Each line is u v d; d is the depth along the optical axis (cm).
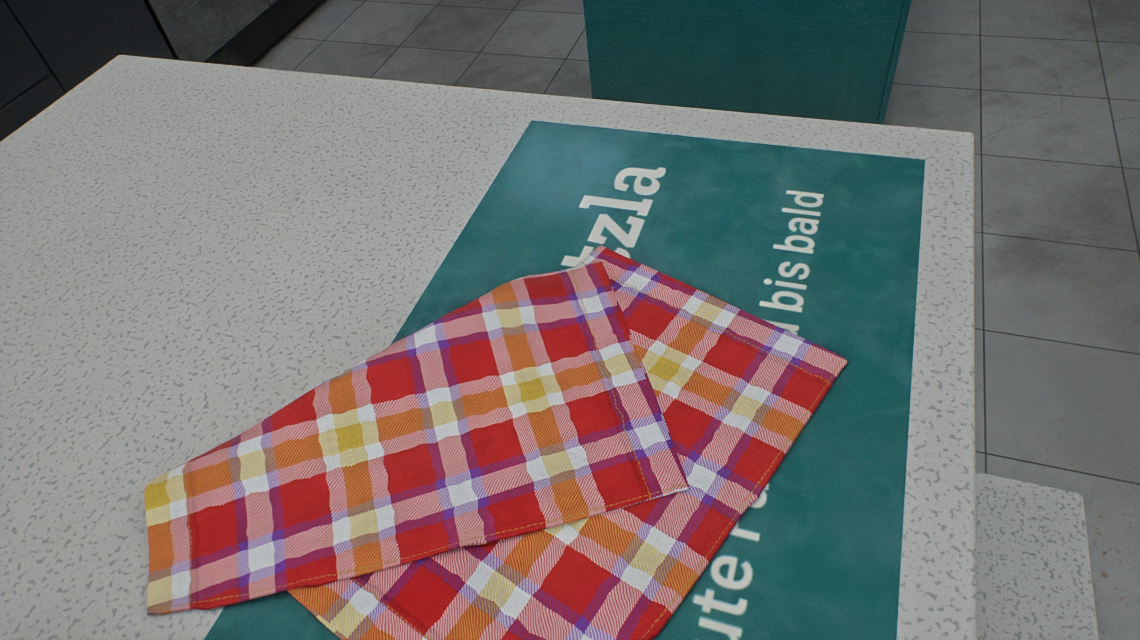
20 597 36.1
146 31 217.9
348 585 34.5
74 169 60.8
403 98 63.1
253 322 47.0
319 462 38.3
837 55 165.3
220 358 45.2
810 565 33.2
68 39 197.1
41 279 51.9
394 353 41.5
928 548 33.2
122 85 69.5
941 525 33.8
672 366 41.0
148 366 45.4
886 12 155.8
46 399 44.4
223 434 41.4
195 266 51.2
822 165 51.5
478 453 38.3
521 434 38.8
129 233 54.4
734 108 182.4
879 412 38.0
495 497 36.5
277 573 35.0
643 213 50.1
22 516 39.1
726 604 32.4
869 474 35.8
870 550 33.4
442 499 36.7
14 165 62.1
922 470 35.7
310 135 60.7
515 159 55.6
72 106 67.7
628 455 37.3
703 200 50.4
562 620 32.4
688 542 34.2
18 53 186.1
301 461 38.3
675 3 168.4
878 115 172.4
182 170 59.2
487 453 38.2
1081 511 59.6
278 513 37.0
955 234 45.9
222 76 68.8
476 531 35.2
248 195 56.1
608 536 34.8
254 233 52.9
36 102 192.1
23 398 44.7
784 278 44.9
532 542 35.0
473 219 51.5
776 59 170.3
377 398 39.9
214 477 37.9
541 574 33.9
